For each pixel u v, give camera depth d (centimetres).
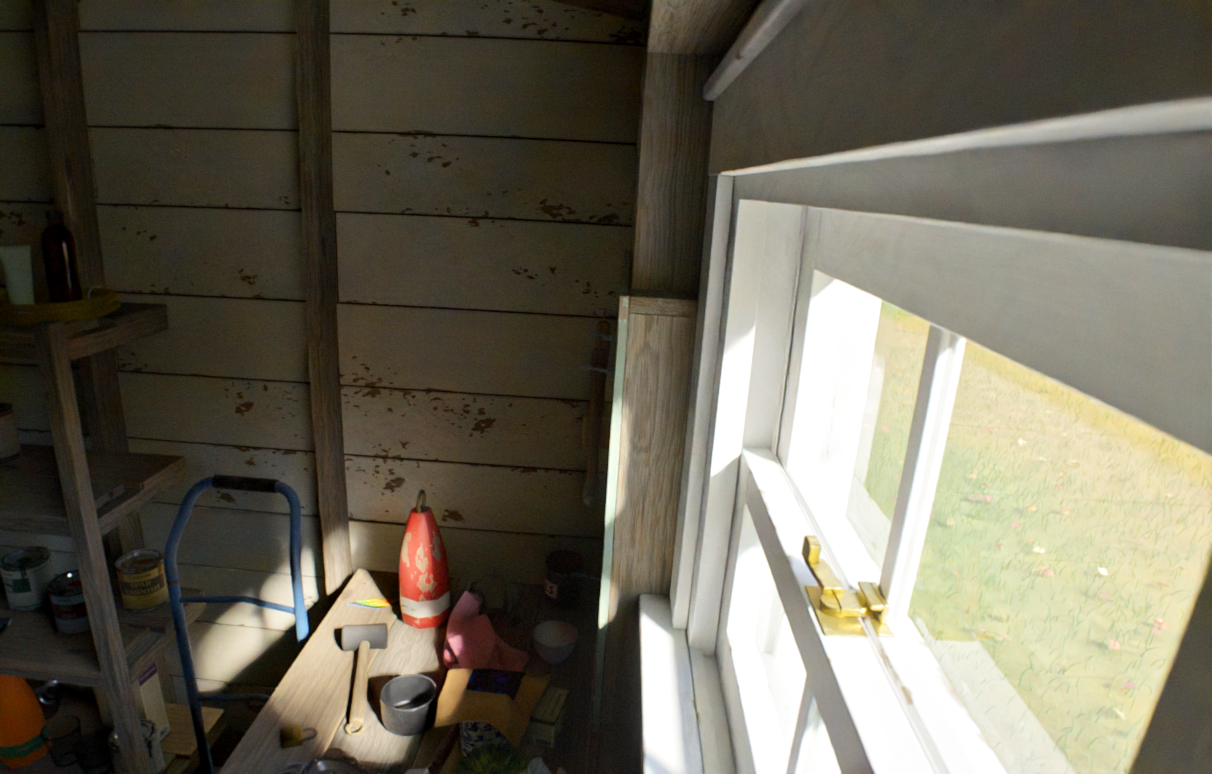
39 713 168.3
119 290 166.5
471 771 103.0
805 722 48.6
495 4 146.1
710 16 61.7
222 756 209.5
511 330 167.2
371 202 159.1
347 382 172.0
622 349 84.9
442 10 146.6
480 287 164.5
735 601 76.5
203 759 167.3
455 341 168.3
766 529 61.9
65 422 128.9
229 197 159.3
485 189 157.8
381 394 172.9
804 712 48.9
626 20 146.5
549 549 184.0
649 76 81.5
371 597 162.8
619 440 88.4
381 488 180.2
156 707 175.9
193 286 165.8
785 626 58.8
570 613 162.6
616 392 86.5
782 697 57.7
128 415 176.4
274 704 126.4
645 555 93.0
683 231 86.8
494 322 166.8
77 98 150.7
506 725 114.8
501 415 173.7
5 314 126.6
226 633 195.5
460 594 167.1
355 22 147.6
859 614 45.5
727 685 74.5
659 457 88.8
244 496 182.1
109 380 169.6
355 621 153.4
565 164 155.8
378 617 155.5
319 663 138.7
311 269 155.0
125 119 154.5
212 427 176.7
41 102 153.6
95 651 152.6
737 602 76.5
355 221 160.6
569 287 164.1
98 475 154.8
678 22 64.8
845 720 38.0
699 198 85.6
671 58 80.8
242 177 157.9
